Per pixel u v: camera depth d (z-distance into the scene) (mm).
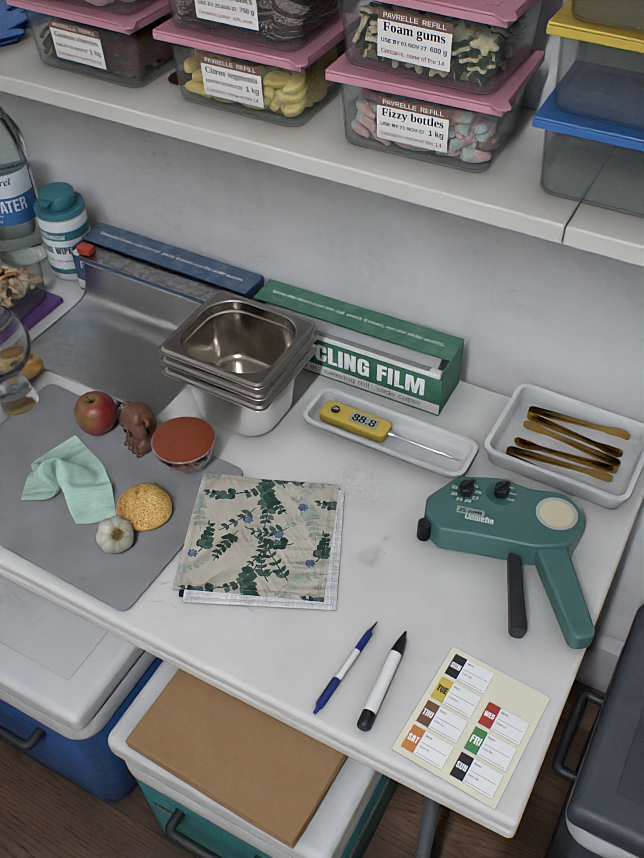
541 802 1660
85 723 1386
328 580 1125
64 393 1366
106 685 1408
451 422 1320
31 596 1510
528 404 1336
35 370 1365
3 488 1234
